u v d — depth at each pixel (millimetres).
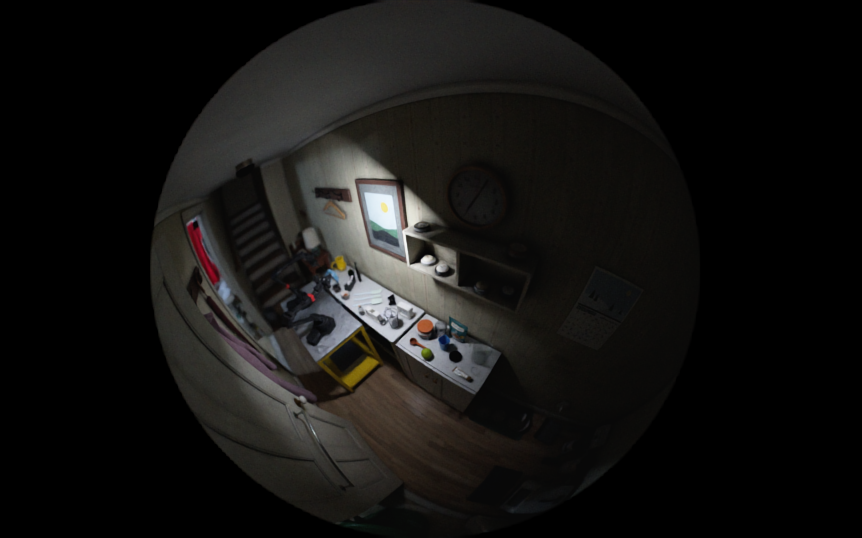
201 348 237
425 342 1246
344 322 1419
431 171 786
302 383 1617
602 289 534
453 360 1106
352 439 998
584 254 543
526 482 574
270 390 560
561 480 448
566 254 596
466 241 790
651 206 256
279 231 2397
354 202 1299
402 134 752
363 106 716
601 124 260
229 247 1906
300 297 1519
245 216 2822
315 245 2067
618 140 246
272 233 3005
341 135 991
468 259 858
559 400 999
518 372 1145
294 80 196
